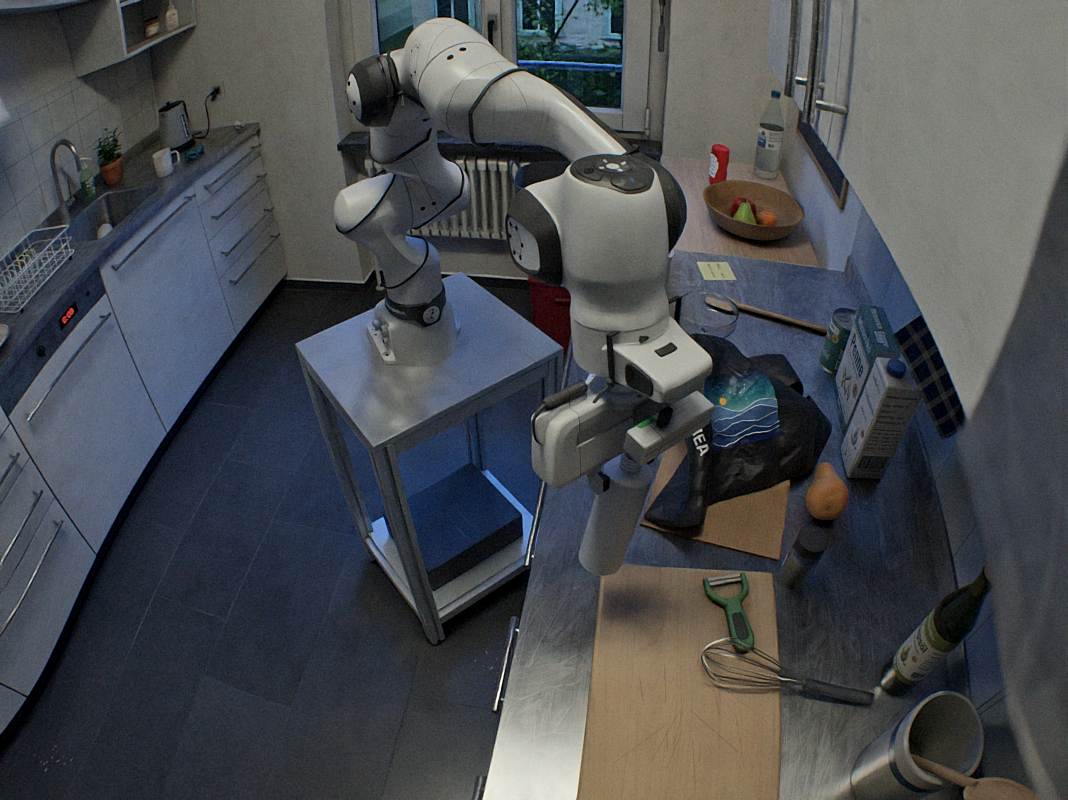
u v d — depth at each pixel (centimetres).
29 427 137.4
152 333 200.3
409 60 69.7
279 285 304.5
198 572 182.4
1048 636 5.6
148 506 201.4
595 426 58.8
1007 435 8.0
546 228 53.6
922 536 85.9
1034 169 20.4
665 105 221.2
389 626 172.5
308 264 294.1
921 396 82.9
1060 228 6.3
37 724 128.9
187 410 236.6
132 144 231.9
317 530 197.6
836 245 154.5
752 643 72.5
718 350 97.0
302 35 217.6
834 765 60.5
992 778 38.1
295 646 165.7
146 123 237.9
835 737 63.7
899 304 109.4
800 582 79.7
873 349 92.2
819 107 50.7
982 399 9.0
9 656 121.0
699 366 52.7
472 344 134.5
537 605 81.6
